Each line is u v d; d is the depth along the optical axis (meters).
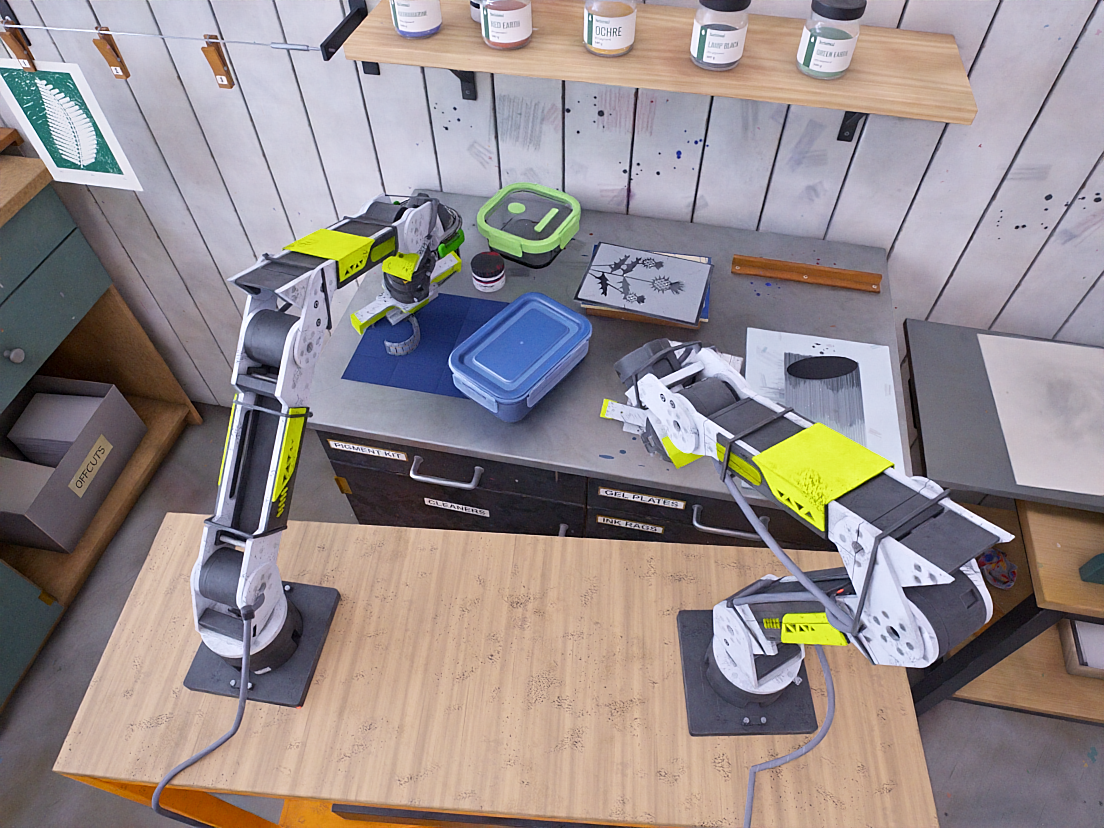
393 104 1.237
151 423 2.011
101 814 1.482
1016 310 1.308
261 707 0.799
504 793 0.745
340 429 1.012
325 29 1.152
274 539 0.757
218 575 0.727
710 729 0.771
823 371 1.063
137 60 1.266
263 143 1.359
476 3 0.960
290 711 0.796
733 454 0.570
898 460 0.965
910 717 0.792
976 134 1.072
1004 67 0.989
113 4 1.188
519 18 0.901
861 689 0.811
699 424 0.610
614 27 0.885
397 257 0.926
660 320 1.124
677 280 1.148
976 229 1.201
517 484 1.074
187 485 1.997
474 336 1.019
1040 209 1.144
